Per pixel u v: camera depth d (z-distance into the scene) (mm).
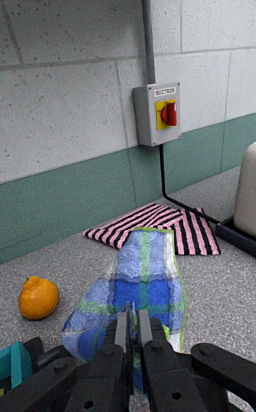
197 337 312
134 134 605
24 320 380
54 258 524
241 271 406
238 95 760
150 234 198
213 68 659
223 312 339
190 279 407
